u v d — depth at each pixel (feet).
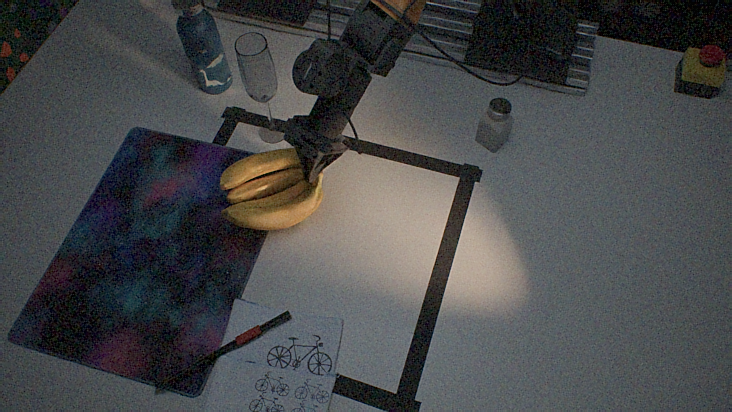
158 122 3.619
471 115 3.573
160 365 2.839
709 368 2.764
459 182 3.330
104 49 3.954
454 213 3.228
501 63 3.576
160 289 3.042
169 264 3.113
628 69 3.723
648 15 7.526
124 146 3.520
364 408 2.719
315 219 3.237
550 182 3.313
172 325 2.940
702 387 2.721
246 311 2.930
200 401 2.757
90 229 3.236
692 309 2.912
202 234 3.199
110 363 2.852
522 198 3.265
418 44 3.705
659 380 2.743
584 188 3.286
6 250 3.196
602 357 2.805
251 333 2.839
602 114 3.547
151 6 4.157
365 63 2.593
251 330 2.852
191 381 2.796
